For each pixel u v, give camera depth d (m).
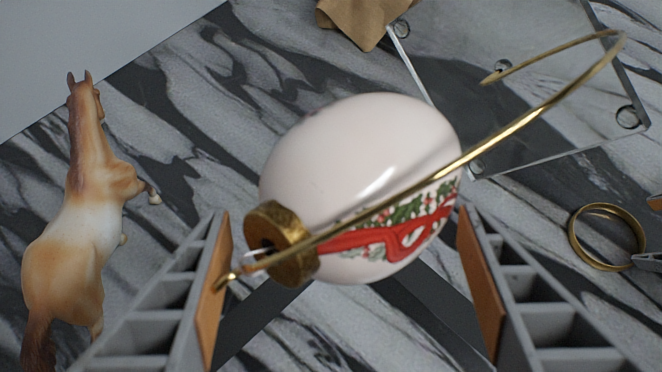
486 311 0.125
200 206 0.544
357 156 0.127
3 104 0.550
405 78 0.629
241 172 0.564
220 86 0.620
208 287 0.125
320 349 0.476
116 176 0.431
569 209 0.547
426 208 0.133
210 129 0.590
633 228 0.534
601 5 0.691
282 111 0.603
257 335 0.482
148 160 0.570
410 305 0.497
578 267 0.517
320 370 0.468
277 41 0.655
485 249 0.131
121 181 0.437
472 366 0.471
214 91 0.616
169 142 0.581
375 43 0.638
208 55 0.643
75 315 0.385
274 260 0.119
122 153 0.574
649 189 0.559
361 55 0.645
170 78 0.625
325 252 0.130
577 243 0.516
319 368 0.468
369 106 0.138
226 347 0.476
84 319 0.395
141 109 0.603
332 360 0.472
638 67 0.641
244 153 0.576
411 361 0.472
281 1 0.689
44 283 0.376
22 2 0.498
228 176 0.562
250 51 0.646
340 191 0.126
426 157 0.134
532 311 0.113
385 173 0.127
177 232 0.530
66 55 0.567
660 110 0.610
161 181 0.558
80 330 0.482
